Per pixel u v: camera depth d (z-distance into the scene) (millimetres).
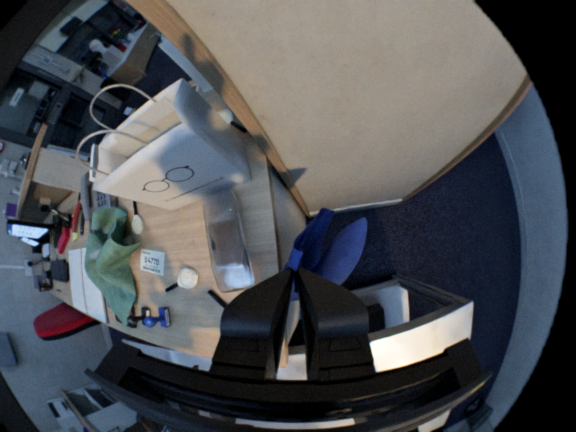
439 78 119
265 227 382
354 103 214
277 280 106
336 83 181
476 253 630
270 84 189
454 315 252
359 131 283
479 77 68
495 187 558
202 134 254
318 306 69
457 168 720
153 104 246
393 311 719
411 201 854
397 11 59
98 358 1450
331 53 137
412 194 677
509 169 451
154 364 57
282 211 469
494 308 477
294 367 386
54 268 863
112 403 1104
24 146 922
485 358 401
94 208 593
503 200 515
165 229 479
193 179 339
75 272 690
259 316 68
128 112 1988
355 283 938
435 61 96
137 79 2035
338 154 372
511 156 390
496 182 551
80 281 660
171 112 276
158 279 474
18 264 883
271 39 126
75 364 1150
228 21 103
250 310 71
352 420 299
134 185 306
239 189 412
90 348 1409
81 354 1274
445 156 328
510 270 437
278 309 79
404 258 846
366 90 185
